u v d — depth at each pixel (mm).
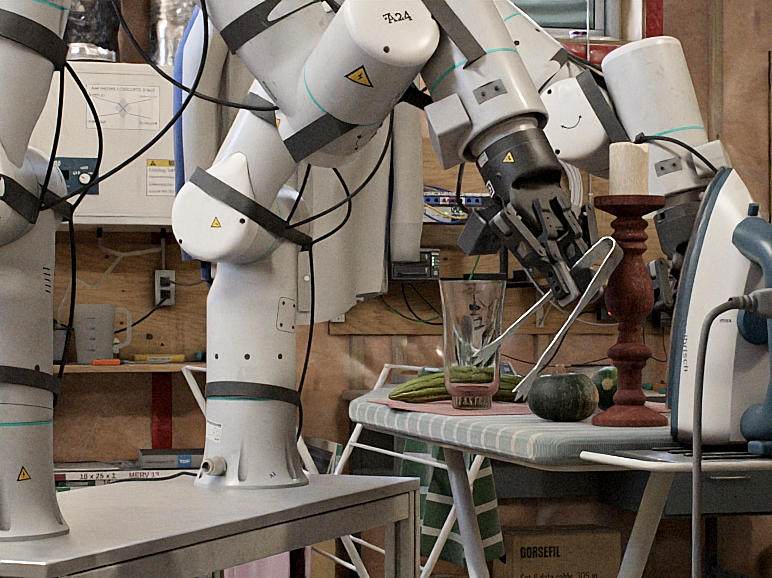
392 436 5584
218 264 2551
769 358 1615
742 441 1661
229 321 2484
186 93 3456
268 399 2483
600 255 1761
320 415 5605
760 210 6017
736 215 1683
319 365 5609
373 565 5652
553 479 5723
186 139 3452
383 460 5576
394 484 2543
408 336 5706
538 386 1881
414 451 3388
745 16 6008
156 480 2570
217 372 2495
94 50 5101
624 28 6036
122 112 4972
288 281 2516
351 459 5549
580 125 2171
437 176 5692
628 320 1824
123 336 5427
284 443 2497
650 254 5881
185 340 5477
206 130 3455
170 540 1951
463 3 1808
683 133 2129
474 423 1890
